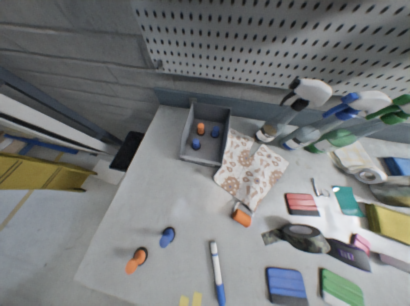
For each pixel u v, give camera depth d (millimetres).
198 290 265
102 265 285
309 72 285
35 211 1122
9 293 876
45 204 1149
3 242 1016
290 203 336
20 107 381
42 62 468
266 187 354
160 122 483
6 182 748
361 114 375
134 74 424
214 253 280
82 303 851
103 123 974
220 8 219
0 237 1032
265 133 370
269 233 311
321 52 246
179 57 319
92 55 388
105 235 312
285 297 252
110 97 595
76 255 972
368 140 437
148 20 259
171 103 505
